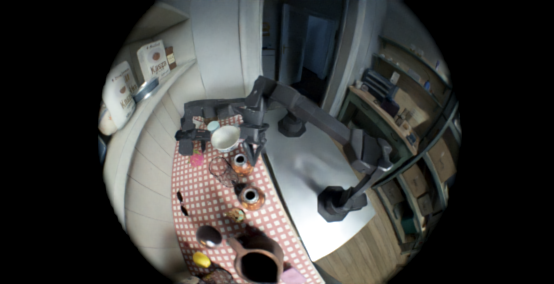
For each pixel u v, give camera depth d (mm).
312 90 2801
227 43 482
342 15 590
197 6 204
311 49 3441
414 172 556
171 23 162
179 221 246
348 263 510
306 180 567
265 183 421
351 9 457
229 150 459
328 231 380
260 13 391
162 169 314
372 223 809
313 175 586
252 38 509
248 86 739
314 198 501
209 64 526
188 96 554
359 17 477
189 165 429
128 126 71
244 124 243
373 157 182
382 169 154
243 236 223
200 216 292
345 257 583
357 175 1298
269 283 86
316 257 290
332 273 458
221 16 332
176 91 483
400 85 770
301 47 2307
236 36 471
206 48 442
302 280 139
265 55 2099
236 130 522
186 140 270
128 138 59
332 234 366
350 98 1214
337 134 212
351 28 615
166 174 335
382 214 853
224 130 529
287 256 233
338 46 868
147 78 167
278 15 1584
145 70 142
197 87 550
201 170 424
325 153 685
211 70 561
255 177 435
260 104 260
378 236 650
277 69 2710
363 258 495
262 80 238
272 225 314
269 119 864
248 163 397
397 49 568
